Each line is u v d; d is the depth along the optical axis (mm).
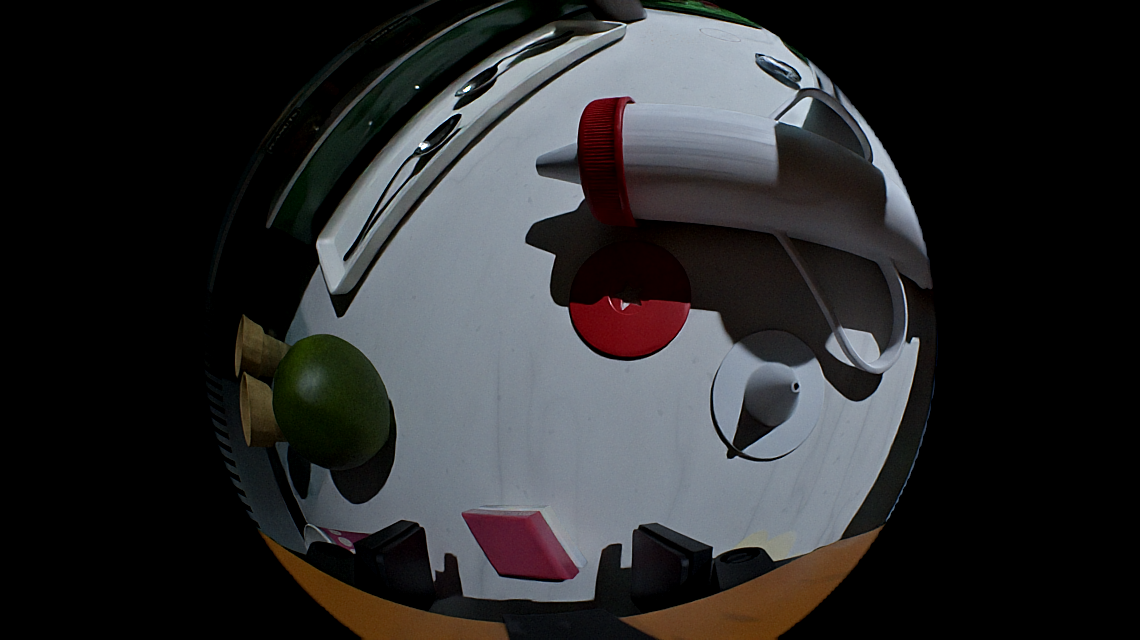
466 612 129
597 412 135
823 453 99
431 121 227
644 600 72
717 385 120
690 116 91
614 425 132
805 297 115
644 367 133
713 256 133
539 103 191
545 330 150
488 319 161
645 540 81
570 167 125
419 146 204
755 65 146
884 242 72
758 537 99
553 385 143
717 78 153
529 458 140
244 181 161
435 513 148
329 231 232
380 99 197
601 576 117
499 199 177
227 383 168
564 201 163
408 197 191
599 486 128
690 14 188
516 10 191
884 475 77
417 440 160
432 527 147
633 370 134
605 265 145
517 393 148
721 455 115
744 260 128
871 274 102
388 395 174
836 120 115
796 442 103
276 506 146
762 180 87
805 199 83
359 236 211
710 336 127
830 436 99
